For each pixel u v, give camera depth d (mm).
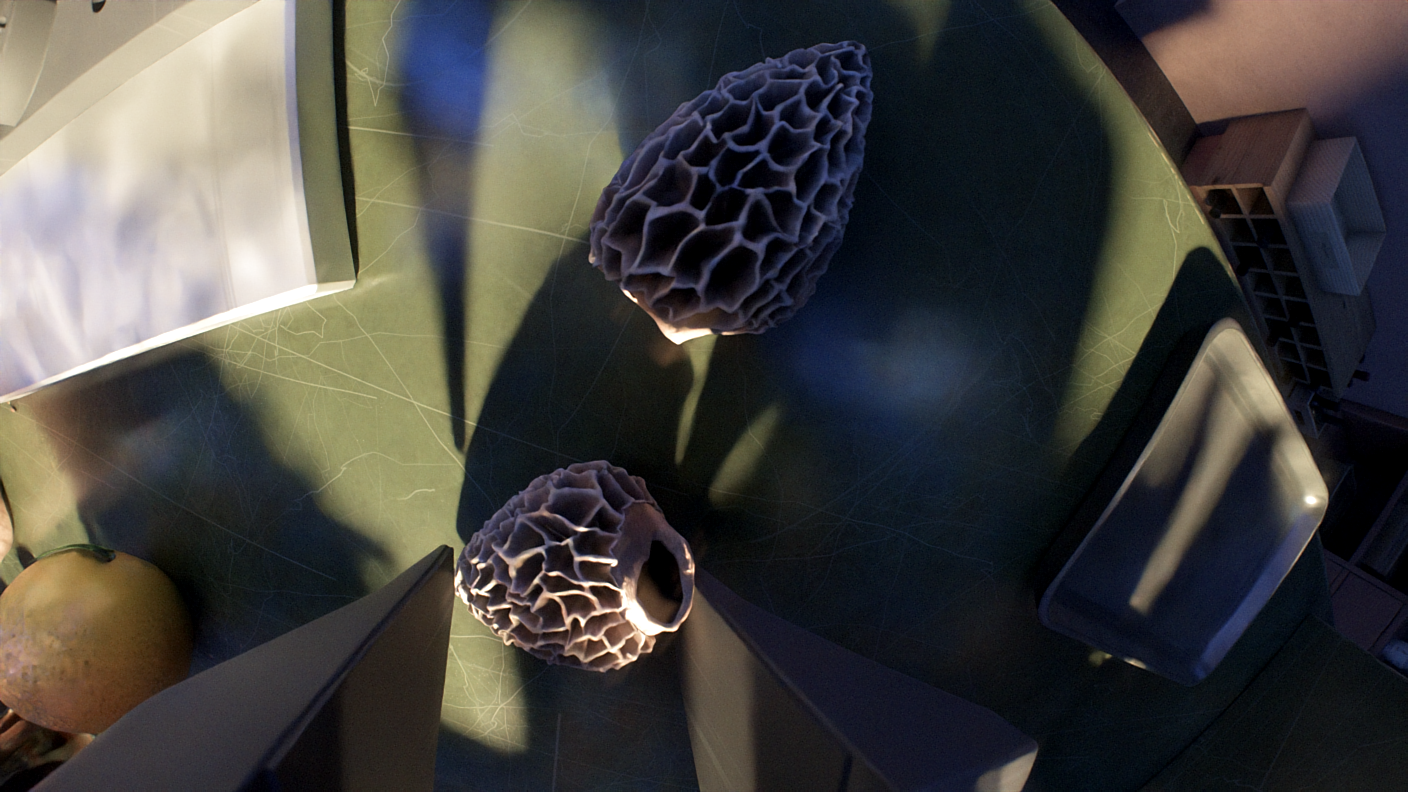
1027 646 132
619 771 140
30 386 75
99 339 74
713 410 104
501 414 102
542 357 99
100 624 73
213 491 105
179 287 73
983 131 88
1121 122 86
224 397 97
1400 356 691
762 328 75
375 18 75
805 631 72
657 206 60
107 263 69
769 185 63
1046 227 94
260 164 68
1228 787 143
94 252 68
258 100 64
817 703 52
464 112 83
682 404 103
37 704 55
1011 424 108
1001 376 104
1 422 93
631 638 82
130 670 78
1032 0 78
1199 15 620
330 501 107
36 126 51
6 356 71
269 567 113
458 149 85
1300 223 621
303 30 64
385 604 62
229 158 67
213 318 76
